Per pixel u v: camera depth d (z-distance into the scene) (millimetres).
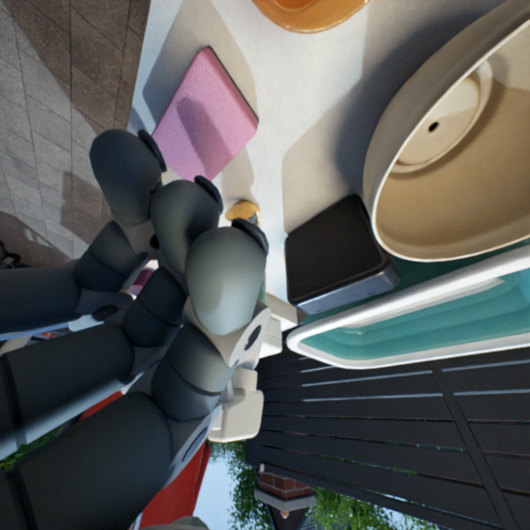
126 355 73
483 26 93
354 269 188
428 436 1187
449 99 161
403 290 215
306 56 157
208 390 60
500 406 1029
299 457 1747
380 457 1320
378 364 426
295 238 280
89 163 1016
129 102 807
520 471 913
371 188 145
